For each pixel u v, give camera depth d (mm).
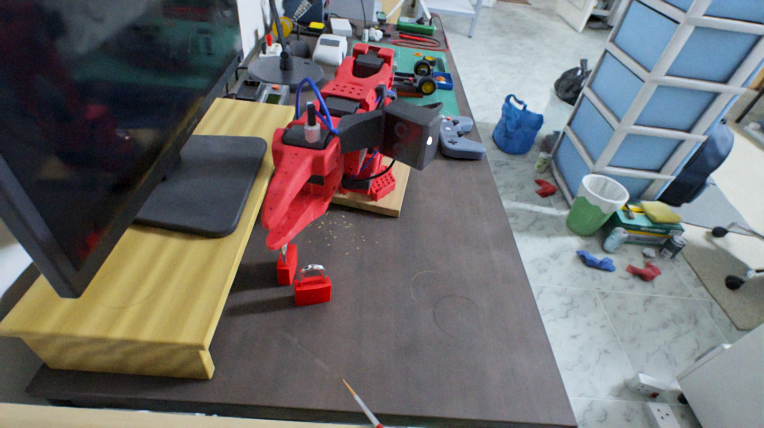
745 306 1593
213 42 519
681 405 1248
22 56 228
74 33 267
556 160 2135
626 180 1832
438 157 801
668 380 1308
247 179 526
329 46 1085
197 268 424
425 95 947
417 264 578
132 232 450
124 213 347
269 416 439
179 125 440
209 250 444
